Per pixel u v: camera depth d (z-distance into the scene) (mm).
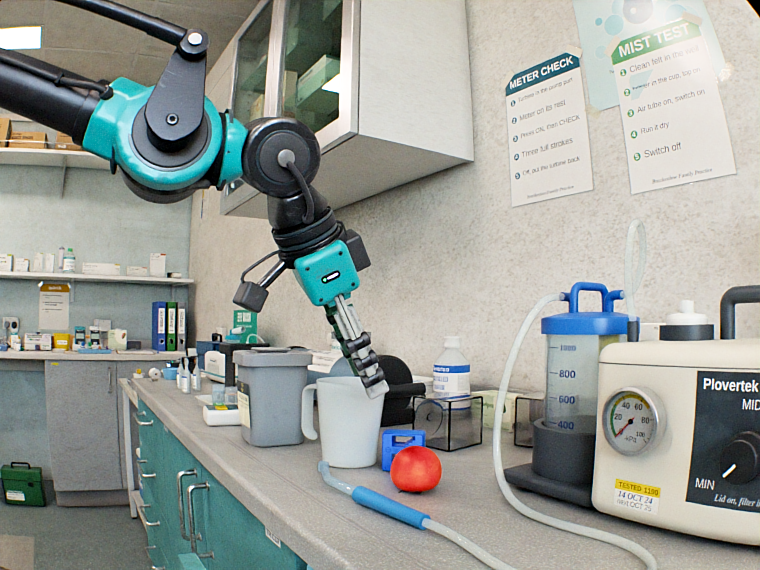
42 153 2744
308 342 1836
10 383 2818
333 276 492
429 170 1226
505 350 1053
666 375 390
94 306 3174
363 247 523
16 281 2878
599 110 858
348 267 496
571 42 904
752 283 621
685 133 712
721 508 324
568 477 505
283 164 435
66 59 2497
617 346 444
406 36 1060
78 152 2858
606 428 425
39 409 2921
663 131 747
